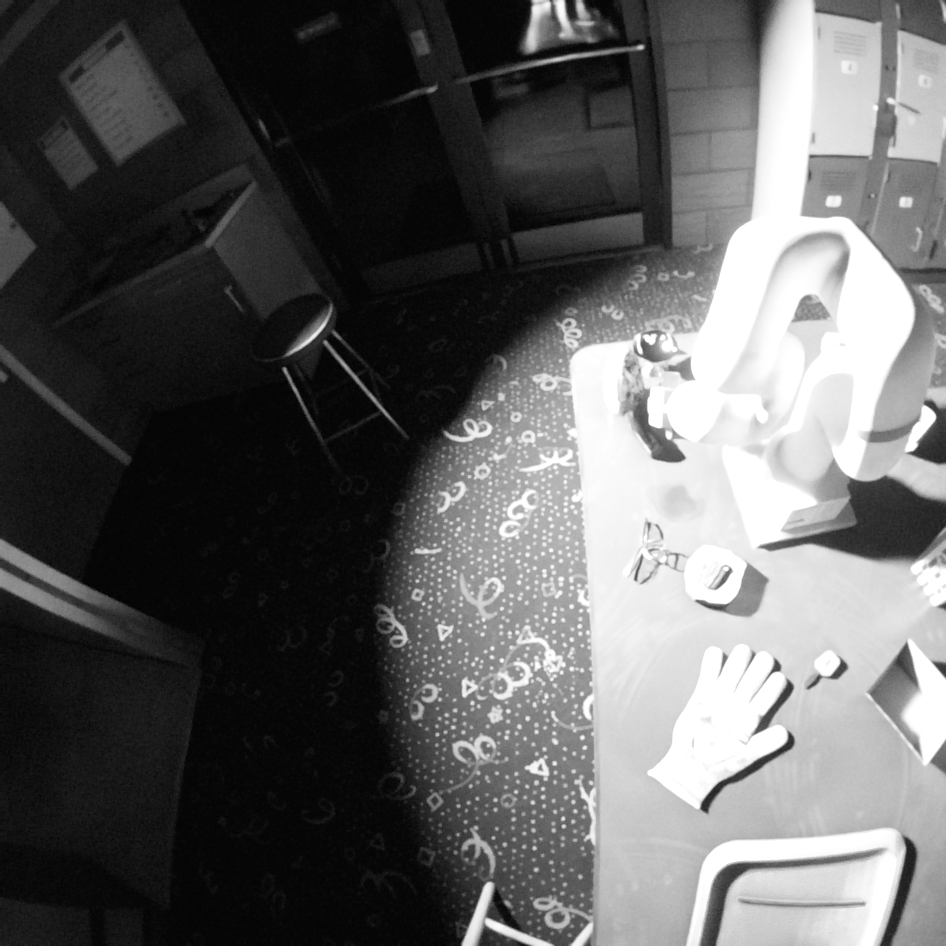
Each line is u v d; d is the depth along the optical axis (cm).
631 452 84.7
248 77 160.4
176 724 157.3
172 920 111.3
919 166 120.5
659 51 144.7
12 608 134.5
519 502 170.7
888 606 56.8
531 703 132.7
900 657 51.5
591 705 127.6
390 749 135.4
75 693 177.6
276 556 187.9
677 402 59.1
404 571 168.5
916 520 61.3
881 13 77.1
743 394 48.2
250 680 160.4
